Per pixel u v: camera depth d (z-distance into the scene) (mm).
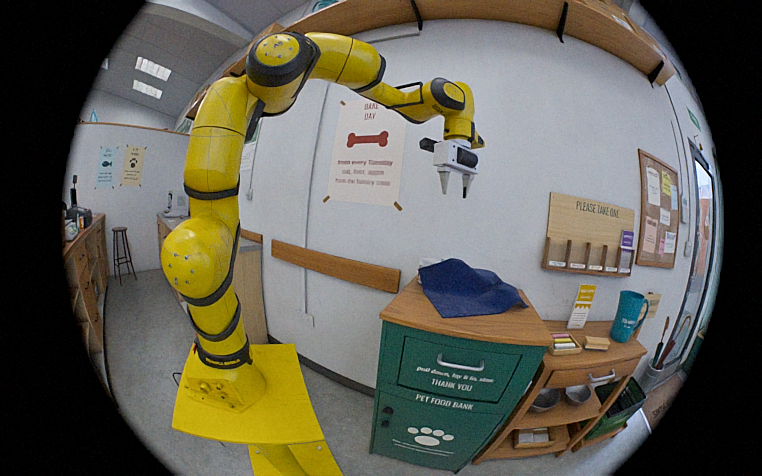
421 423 519
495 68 778
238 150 267
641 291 498
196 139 201
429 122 918
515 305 620
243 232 1441
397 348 540
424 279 749
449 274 711
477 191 859
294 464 322
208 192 244
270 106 306
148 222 1607
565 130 684
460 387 475
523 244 794
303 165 1191
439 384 497
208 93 200
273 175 1299
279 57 202
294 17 1318
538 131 739
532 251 779
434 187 925
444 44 856
